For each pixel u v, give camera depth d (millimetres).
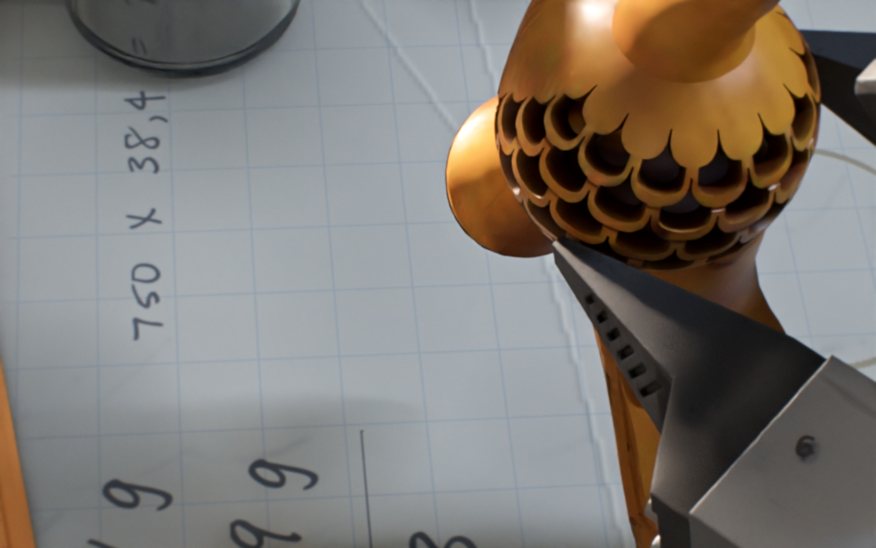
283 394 571
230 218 601
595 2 407
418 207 607
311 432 566
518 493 560
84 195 602
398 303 589
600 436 570
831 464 365
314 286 590
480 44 640
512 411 573
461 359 580
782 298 598
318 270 593
